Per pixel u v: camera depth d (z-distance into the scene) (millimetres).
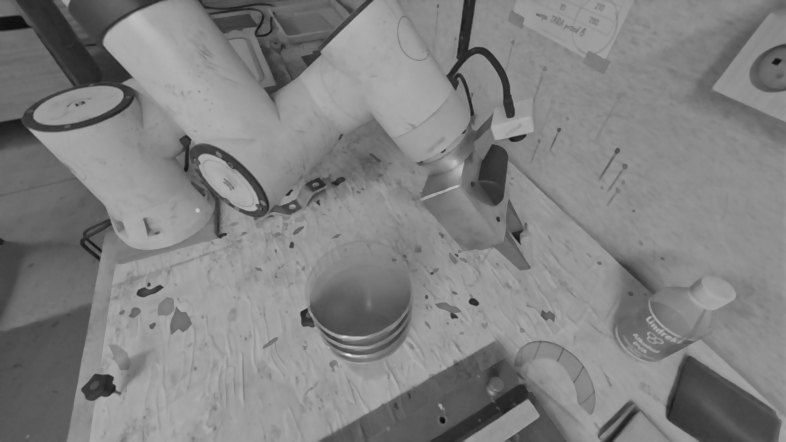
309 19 1255
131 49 223
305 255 530
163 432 367
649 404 390
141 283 492
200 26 238
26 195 1842
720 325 429
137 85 446
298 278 501
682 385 397
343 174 664
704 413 368
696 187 405
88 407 382
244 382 402
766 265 366
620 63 441
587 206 566
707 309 334
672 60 386
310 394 394
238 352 426
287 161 284
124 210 470
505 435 309
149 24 219
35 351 1271
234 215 586
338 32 253
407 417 340
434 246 544
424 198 323
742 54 297
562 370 415
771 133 329
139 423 372
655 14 387
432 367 416
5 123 2321
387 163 689
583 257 532
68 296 1428
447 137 303
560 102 549
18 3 1791
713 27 344
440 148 307
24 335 1312
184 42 230
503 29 615
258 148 265
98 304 469
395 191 632
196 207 533
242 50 976
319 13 1305
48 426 1106
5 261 1546
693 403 377
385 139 747
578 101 518
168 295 480
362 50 258
